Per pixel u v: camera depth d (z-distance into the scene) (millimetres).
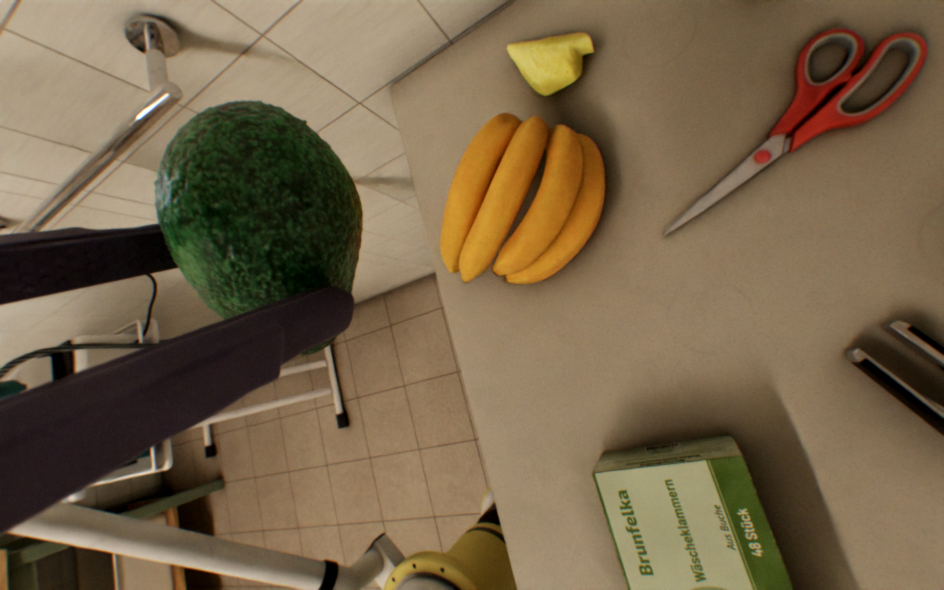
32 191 561
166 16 379
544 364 417
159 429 89
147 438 87
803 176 326
